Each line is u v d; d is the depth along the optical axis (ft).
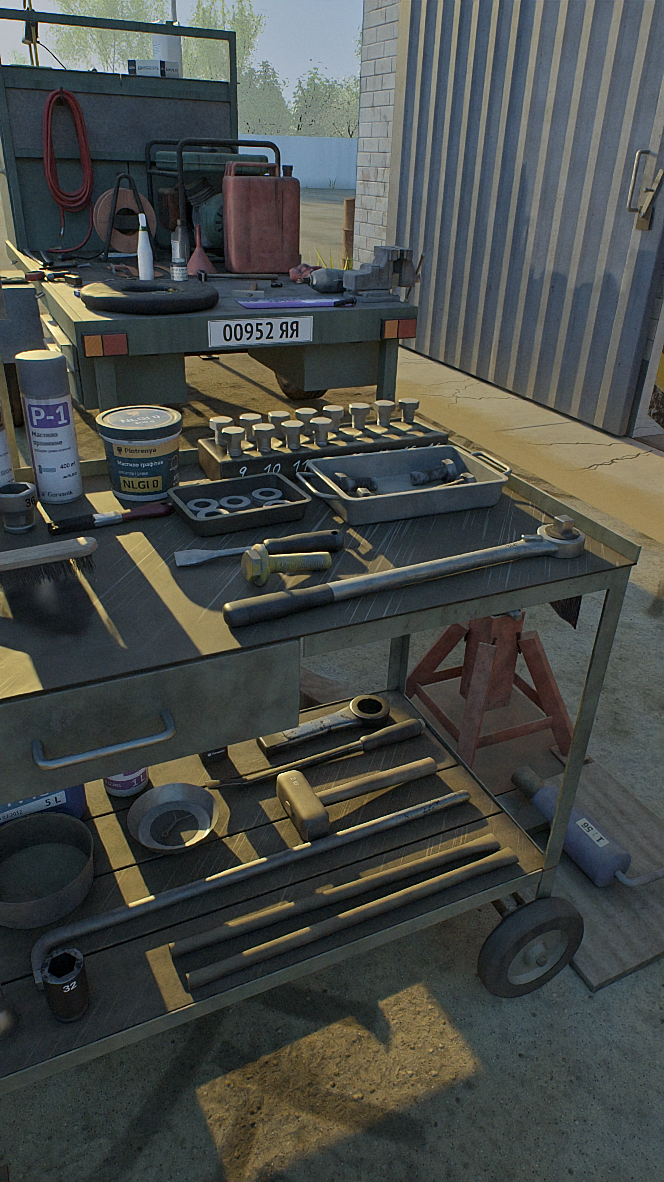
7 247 15.045
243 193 11.539
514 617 5.530
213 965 3.520
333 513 3.625
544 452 12.688
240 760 4.819
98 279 11.130
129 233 13.229
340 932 3.770
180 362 9.569
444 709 6.564
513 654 5.845
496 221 15.256
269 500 3.616
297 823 4.280
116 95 13.264
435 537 3.430
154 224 13.001
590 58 12.478
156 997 3.448
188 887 3.887
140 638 2.638
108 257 13.455
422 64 16.507
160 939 3.703
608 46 12.059
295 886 3.999
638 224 12.115
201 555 3.127
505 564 3.221
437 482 3.996
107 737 2.553
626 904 4.833
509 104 14.319
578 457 12.524
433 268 17.459
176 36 14.212
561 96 13.191
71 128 13.208
